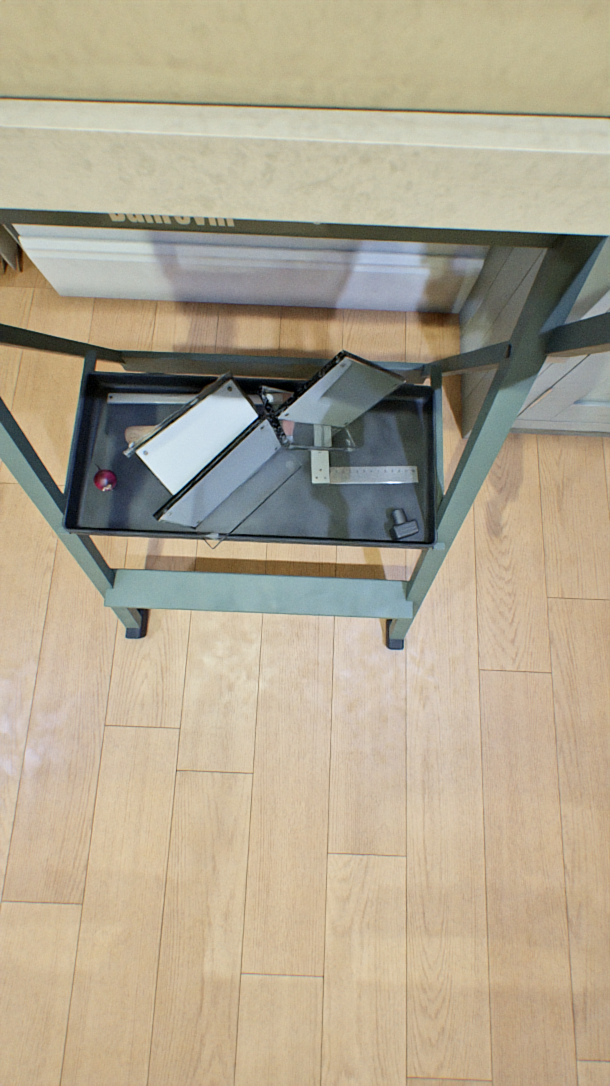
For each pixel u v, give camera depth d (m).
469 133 0.094
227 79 0.090
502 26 0.080
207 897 0.742
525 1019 0.714
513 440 0.910
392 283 0.884
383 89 0.091
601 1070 0.702
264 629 0.829
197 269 0.869
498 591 0.849
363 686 0.812
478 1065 0.701
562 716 0.805
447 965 0.727
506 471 0.896
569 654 0.827
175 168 0.101
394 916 0.740
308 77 0.089
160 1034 0.704
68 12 0.080
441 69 0.087
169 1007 0.712
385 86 0.090
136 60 0.087
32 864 0.749
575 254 0.286
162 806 0.769
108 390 0.594
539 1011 0.716
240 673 0.814
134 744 0.788
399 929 0.737
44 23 0.081
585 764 0.790
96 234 0.814
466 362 0.517
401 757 0.789
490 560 0.860
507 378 0.361
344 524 0.561
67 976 0.718
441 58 0.085
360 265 0.845
